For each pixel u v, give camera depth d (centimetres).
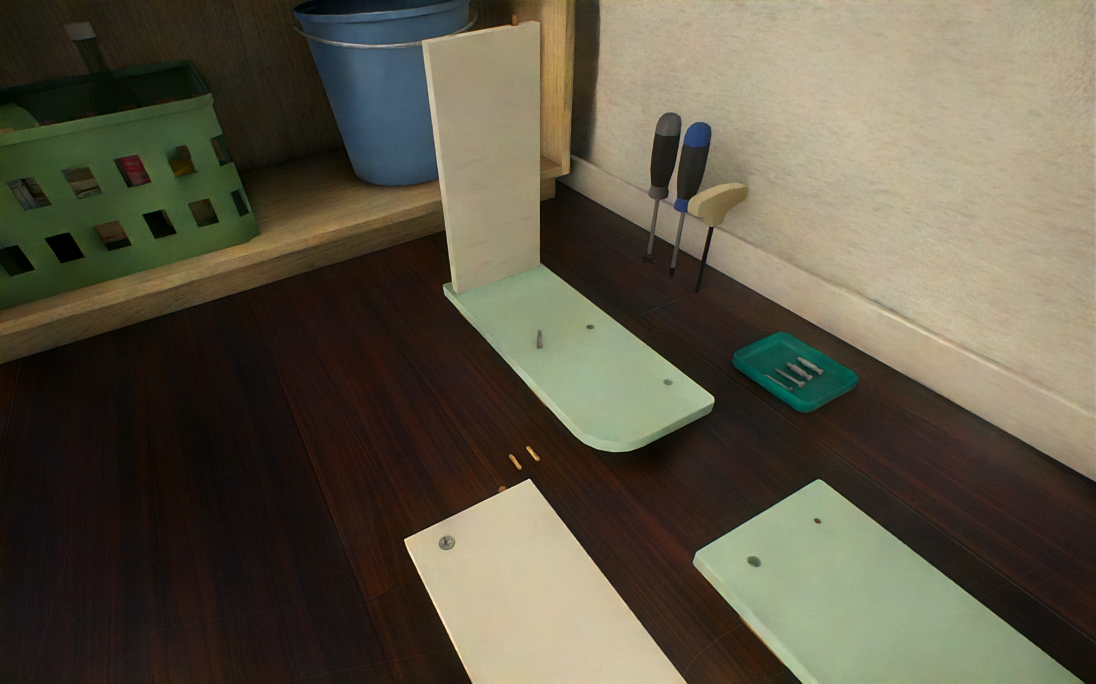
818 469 54.0
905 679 36.4
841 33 56.7
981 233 52.4
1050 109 45.2
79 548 52.9
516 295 74.1
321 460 59.3
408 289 84.1
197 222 84.0
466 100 60.0
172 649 45.0
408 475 56.9
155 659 44.5
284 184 98.8
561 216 99.2
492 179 67.3
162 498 56.8
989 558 46.1
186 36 89.8
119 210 72.1
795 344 66.8
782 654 38.8
